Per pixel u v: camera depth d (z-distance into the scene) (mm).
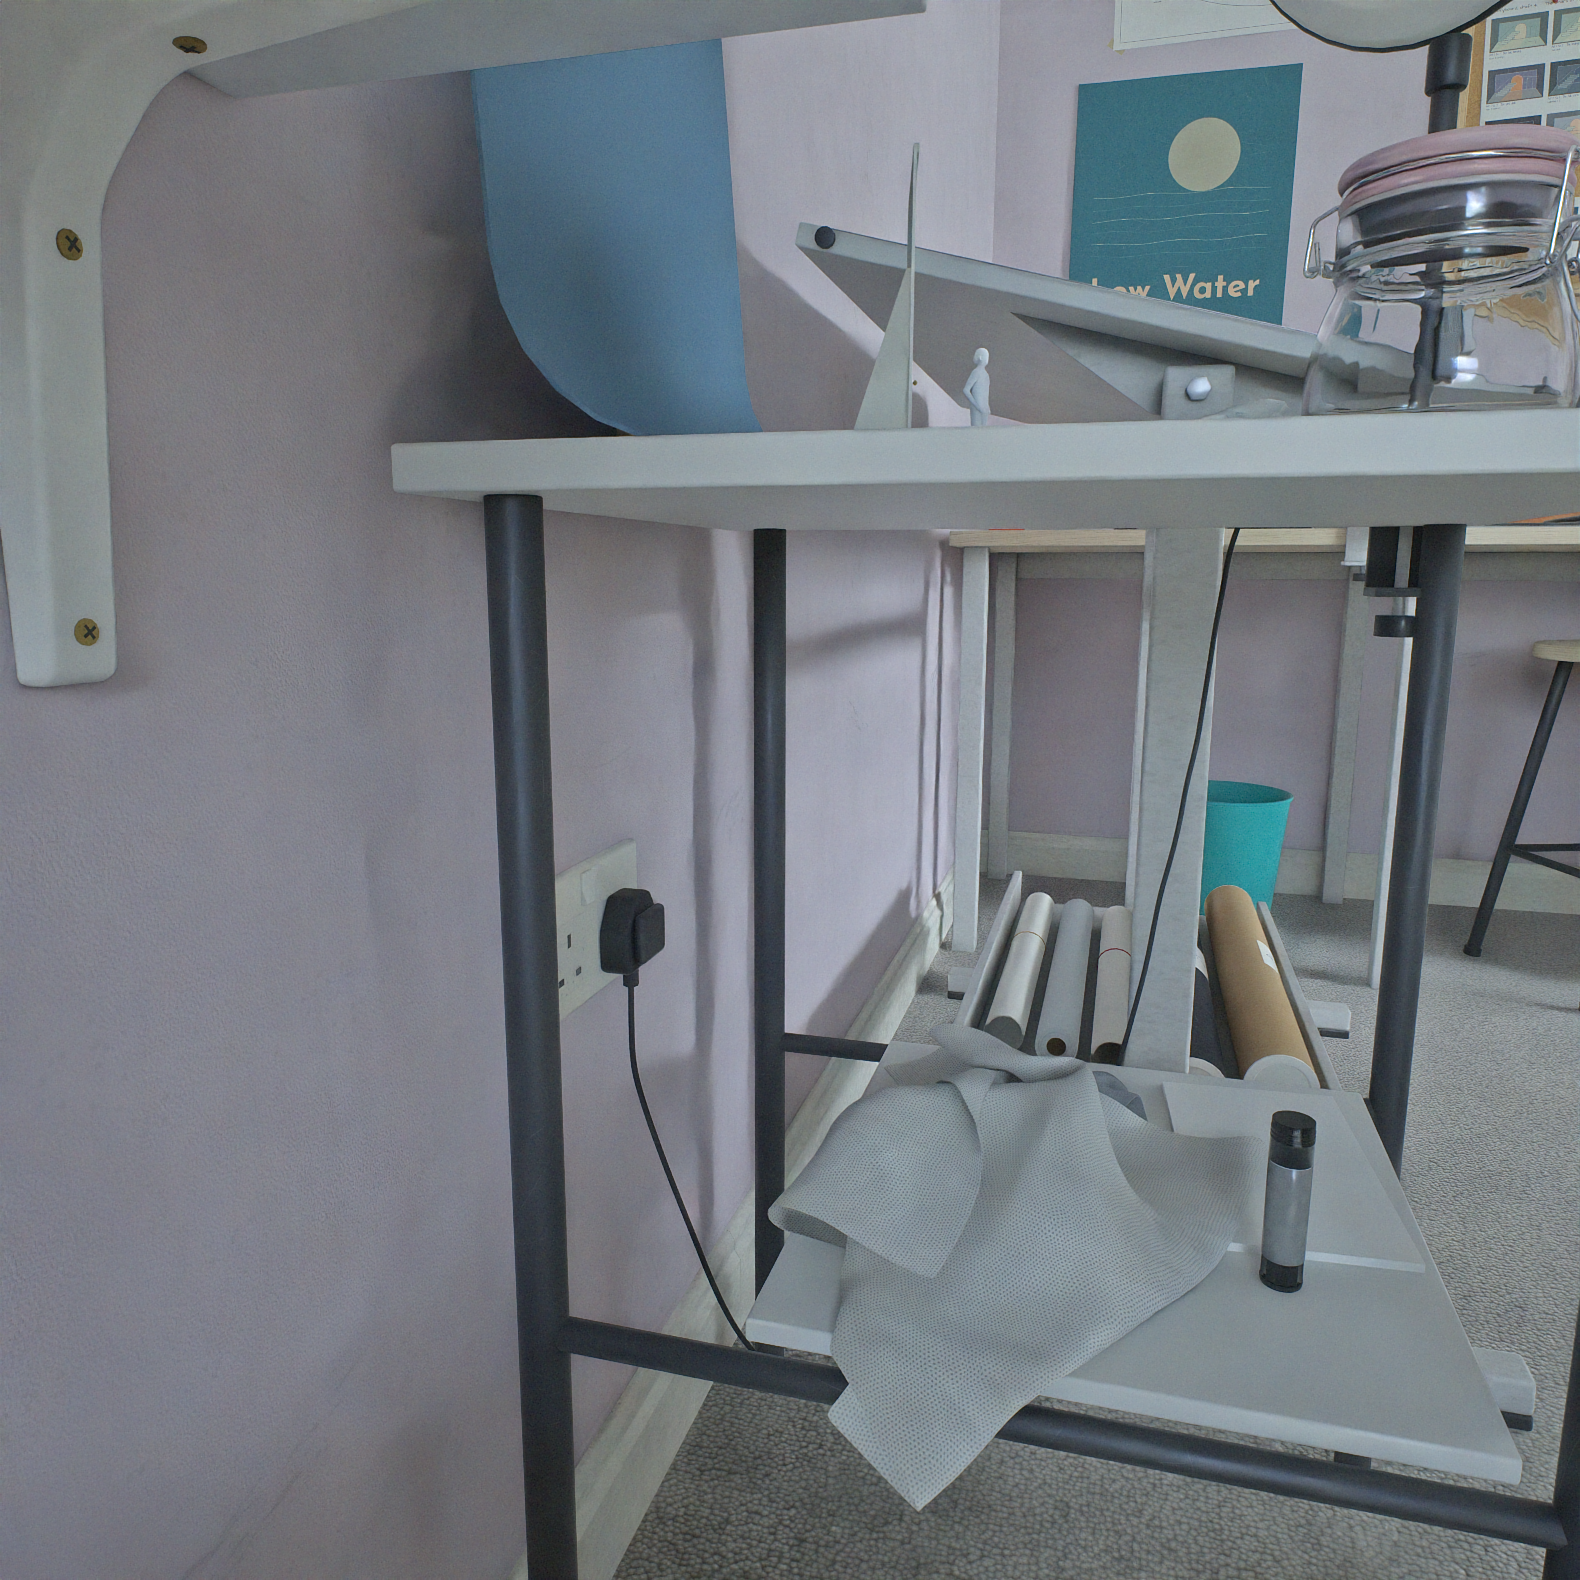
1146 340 908
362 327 495
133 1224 402
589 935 719
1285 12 779
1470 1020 1791
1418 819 769
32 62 310
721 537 938
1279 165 2288
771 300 1031
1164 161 2343
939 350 1253
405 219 519
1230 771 2507
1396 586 769
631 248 630
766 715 880
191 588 412
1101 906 2400
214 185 413
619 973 730
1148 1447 495
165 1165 414
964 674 2021
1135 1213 598
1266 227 2312
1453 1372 524
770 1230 954
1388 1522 840
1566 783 2337
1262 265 2325
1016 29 2380
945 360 1317
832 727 1327
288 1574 490
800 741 1199
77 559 347
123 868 390
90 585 352
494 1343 649
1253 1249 615
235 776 437
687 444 452
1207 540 884
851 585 1381
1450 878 2410
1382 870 1891
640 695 798
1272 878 2147
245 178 426
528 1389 572
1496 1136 1420
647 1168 855
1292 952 2111
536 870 527
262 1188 463
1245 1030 1154
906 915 1865
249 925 448
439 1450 600
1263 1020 1153
